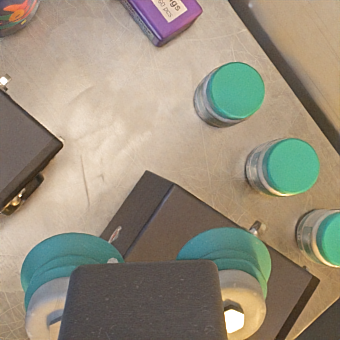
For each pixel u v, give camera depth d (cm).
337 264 53.5
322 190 60.3
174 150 56.3
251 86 52.6
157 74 56.4
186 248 21.9
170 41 57.1
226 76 52.0
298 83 65.4
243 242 22.0
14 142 41.2
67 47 54.3
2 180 40.9
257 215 58.1
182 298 13.5
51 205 52.7
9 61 52.7
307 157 53.5
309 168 53.5
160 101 56.3
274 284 45.6
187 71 57.3
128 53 55.8
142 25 55.1
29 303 19.5
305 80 63.6
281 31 60.9
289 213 59.1
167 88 56.6
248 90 52.5
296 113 60.2
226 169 57.6
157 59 56.6
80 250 20.9
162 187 44.7
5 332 50.8
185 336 12.5
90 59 54.8
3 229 51.4
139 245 42.2
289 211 59.1
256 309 20.4
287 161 52.9
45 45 53.7
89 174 53.9
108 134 54.7
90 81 54.6
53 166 53.0
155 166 55.6
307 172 53.4
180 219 43.1
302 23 56.5
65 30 54.3
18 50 53.0
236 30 59.1
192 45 57.7
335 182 60.8
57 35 54.1
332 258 53.4
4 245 51.3
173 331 12.6
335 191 60.7
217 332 12.7
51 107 53.4
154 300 13.4
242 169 58.0
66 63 54.1
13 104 41.3
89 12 55.1
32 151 41.6
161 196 43.4
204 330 12.7
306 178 53.3
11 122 41.2
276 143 53.2
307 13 54.6
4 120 41.1
